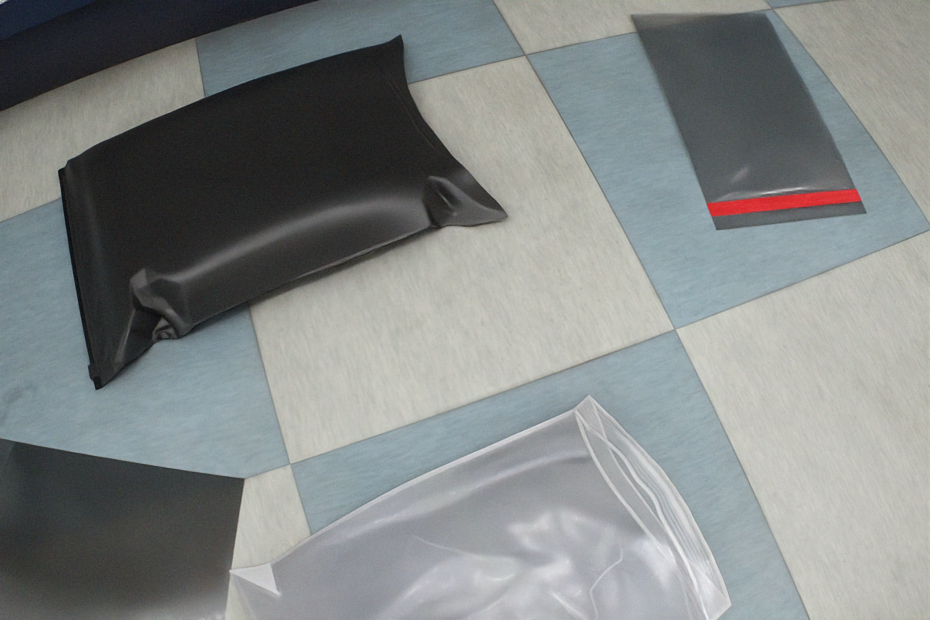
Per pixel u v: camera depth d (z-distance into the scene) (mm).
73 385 512
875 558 473
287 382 522
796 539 480
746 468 503
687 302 561
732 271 575
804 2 737
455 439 508
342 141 577
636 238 585
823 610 457
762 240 589
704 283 569
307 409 513
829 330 554
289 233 530
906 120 665
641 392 527
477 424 513
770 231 594
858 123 657
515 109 640
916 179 630
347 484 491
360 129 590
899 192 622
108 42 633
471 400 521
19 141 618
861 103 670
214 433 502
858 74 690
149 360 524
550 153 620
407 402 518
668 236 587
